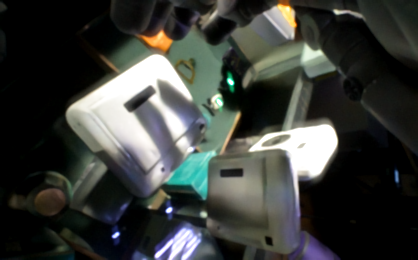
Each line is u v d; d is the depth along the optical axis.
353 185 3.459
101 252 0.677
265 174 0.272
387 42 0.084
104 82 0.642
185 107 0.273
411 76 0.115
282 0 0.174
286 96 1.847
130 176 0.226
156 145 0.240
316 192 2.670
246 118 2.022
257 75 0.899
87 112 0.206
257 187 0.274
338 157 3.140
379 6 0.068
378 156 2.939
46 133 0.635
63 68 0.690
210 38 0.212
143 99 0.238
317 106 1.631
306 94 0.667
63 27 0.579
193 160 0.554
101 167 0.397
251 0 0.179
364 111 1.400
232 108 0.807
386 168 1.719
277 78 2.503
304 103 0.647
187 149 0.271
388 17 0.067
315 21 0.167
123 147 0.219
